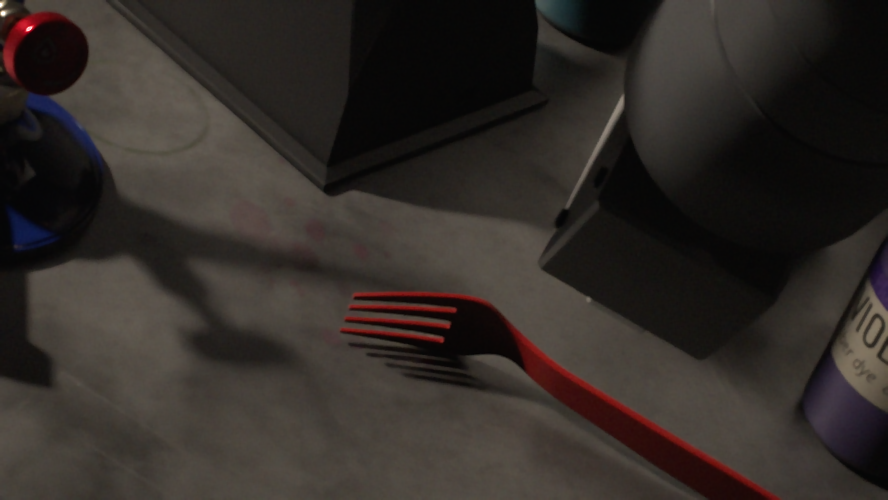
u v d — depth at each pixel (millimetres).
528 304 872
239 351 808
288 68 890
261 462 772
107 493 743
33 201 819
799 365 892
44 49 765
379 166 902
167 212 850
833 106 555
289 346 817
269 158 890
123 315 804
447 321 851
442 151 925
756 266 633
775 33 553
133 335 798
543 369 823
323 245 862
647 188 632
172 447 765
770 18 552
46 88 770
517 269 885
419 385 822
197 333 808
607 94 988
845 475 853
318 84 883
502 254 889
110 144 869
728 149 587
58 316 795
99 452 754
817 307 922
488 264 882
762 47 559
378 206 888
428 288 862
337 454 785
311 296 840
